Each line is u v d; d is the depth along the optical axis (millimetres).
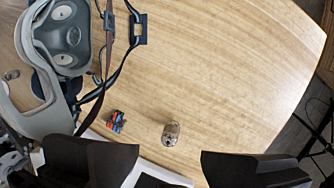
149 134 235
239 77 183
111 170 79
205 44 180
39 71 126
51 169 56
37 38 153
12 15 222
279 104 181
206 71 190
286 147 953
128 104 226
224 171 81
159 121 224
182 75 197
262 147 206
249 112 194
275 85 175
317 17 610
